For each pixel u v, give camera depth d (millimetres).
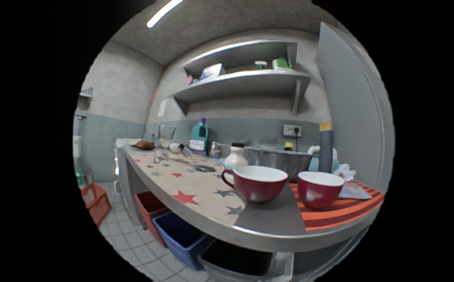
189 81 831
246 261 391
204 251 233
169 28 576
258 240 77
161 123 1225
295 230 73
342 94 303
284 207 134
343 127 346
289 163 248
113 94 690
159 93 1420
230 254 479
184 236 493
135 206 443
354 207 51
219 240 351
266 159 277
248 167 220
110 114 742
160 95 1382
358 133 206
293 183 257
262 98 714
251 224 97
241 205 144
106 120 675
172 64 1445
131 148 412
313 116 559
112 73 456
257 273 145
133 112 1241
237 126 773
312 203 103
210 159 589
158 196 154
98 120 484
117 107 865
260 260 261
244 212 125
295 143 604
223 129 816
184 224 531
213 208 127
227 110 817
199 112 934
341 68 215
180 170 281
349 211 52
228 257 439
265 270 126
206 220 105
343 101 310
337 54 178
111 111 751
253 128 725
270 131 677
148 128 1443
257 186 129
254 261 344
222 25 748
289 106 633
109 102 654
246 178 137
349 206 64
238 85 621
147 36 506
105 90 466
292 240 62
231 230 91
